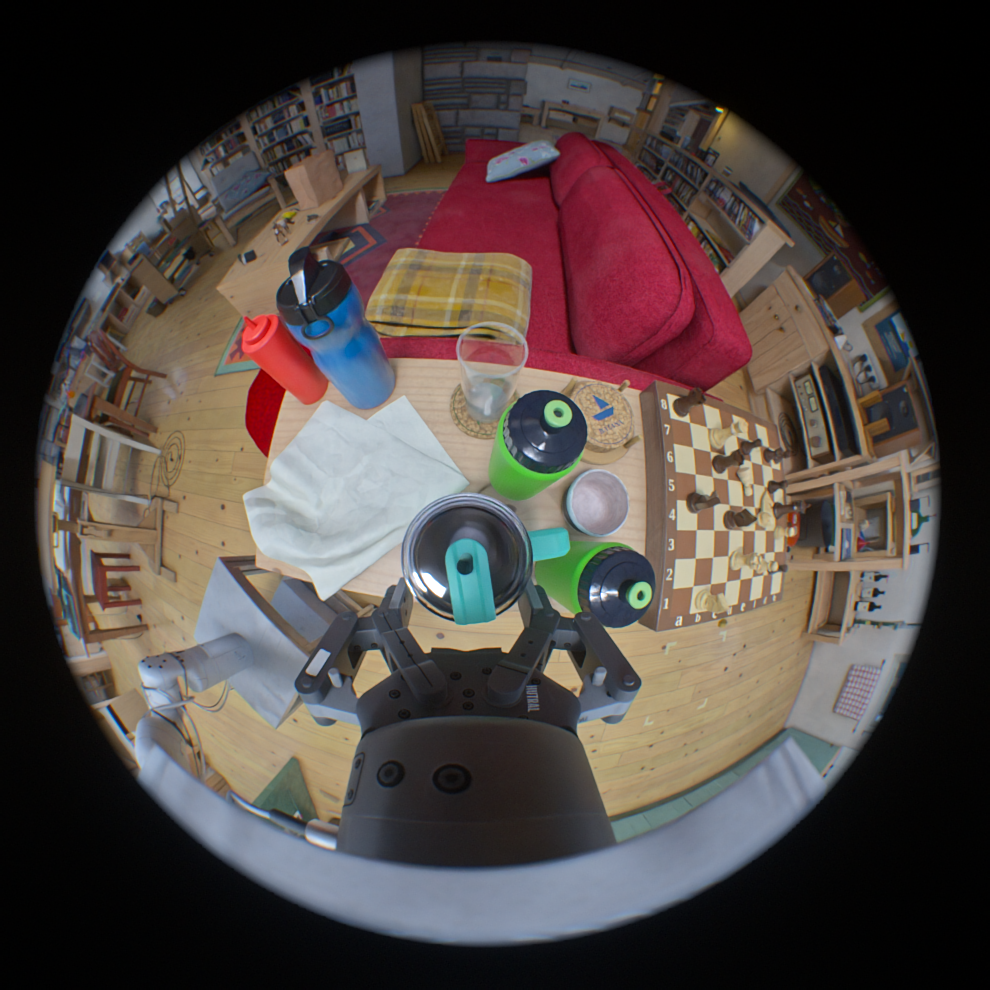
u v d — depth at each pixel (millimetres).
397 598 153
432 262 618
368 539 311
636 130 823
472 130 1231
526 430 209
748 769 686
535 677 101
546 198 865
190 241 880
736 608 314
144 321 1164
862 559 438
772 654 1028
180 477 1004
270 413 740
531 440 208
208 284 1215
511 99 728
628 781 899
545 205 853
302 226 819
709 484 337
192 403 1065
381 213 1314
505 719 59
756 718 952
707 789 724
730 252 882
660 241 364
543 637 117
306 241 827
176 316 1163
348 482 361
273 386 757
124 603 654
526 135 1792
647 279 375
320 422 360
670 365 547
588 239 516
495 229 792
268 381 756
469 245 767
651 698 987
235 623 466
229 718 821
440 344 508
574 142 537
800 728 694
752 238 573
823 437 666
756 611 1064
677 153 652
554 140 1800
